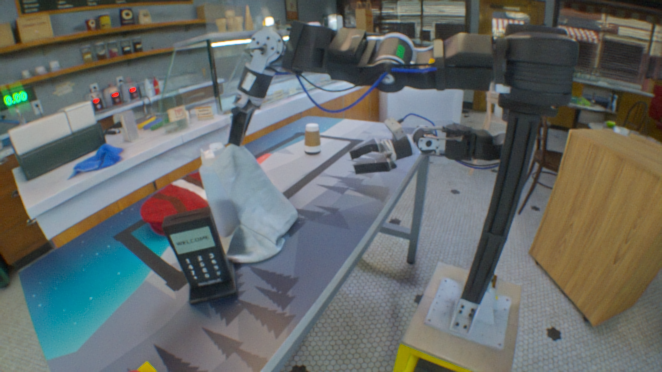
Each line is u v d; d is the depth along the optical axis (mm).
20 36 1309
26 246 1517
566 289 1171
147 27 2232
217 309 443
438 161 2779
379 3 4752
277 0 4040
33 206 555
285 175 896
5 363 860
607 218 930
